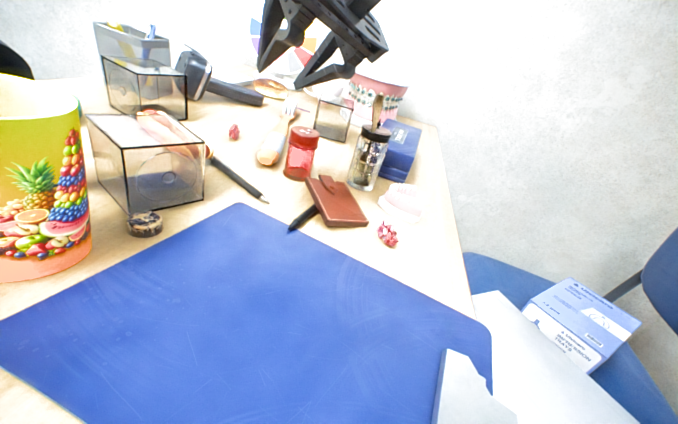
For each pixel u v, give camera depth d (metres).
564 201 1.113
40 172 0.213
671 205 1.057
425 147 0.829
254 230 0.354
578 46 0.914
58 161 0.219
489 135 1.061
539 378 0.391
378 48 0.363
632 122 0.972
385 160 0.565
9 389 0.194
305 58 0.958
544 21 0.903
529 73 0.961
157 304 0.249
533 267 1.255
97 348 0.215
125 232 0.309
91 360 0.209
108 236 0.300
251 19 0.886
